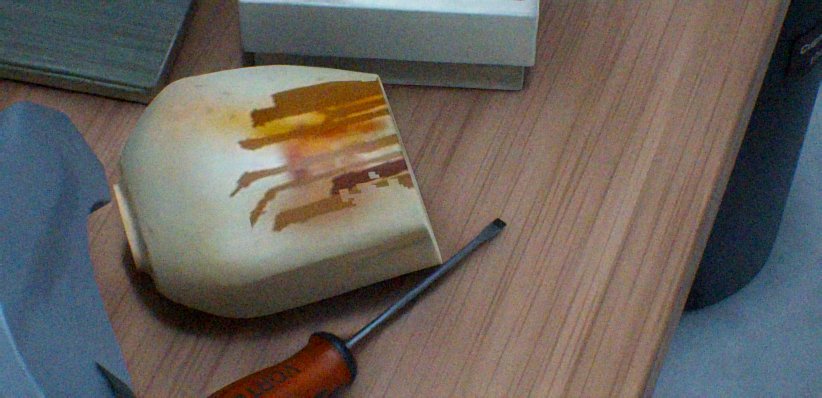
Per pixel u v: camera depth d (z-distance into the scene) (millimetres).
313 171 522
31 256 323
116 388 323
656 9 651
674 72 633
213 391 555
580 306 575
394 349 565
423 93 627
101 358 330
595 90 628
